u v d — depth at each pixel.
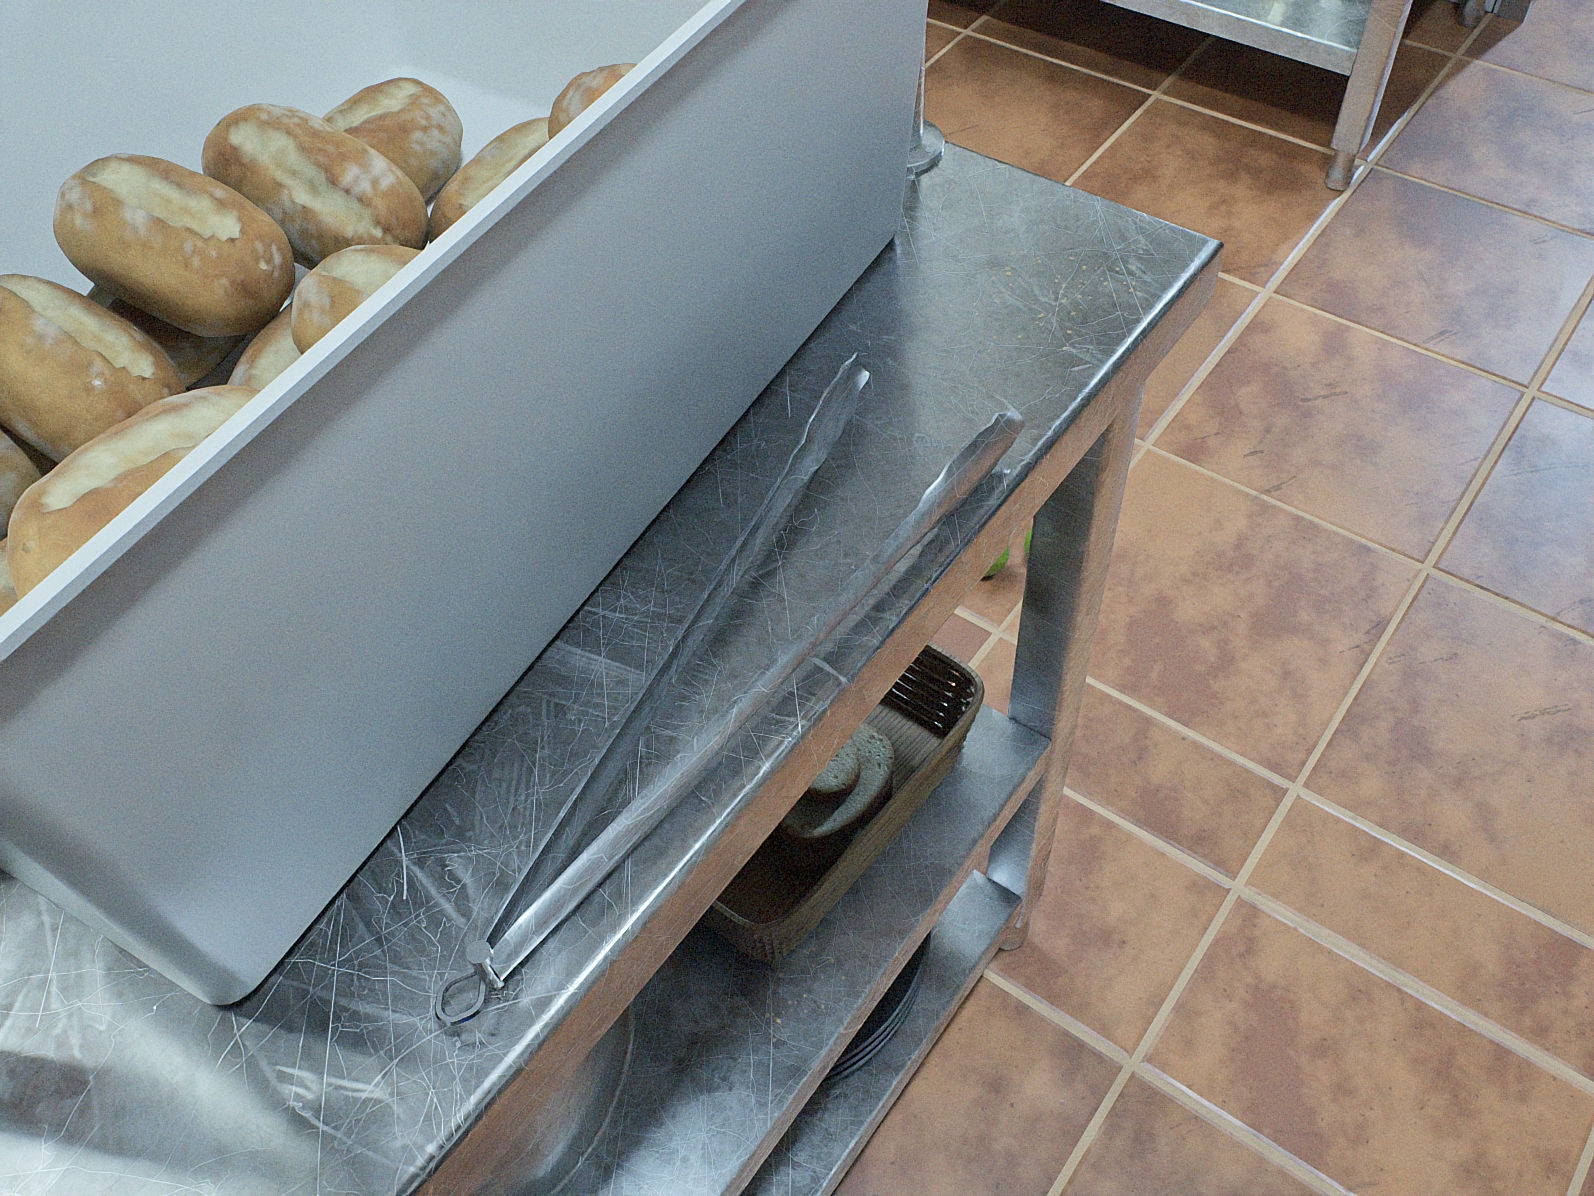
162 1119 0.431
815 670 0.525
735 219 0.520
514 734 0.513
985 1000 1.231
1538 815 1.320
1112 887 1.293
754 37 0.474
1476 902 1.268
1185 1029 1.207
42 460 0.571
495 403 0.429
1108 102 2.086
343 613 0.405
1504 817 1.320
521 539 0.479
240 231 0.570
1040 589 0.865
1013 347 0.632
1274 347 1.737
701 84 0.456
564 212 0.417
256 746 0.395
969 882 1.171
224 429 0.330
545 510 0.486
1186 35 2.192
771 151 0.522
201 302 0.568
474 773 0.504
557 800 0.495
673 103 0.446
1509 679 1.417
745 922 0.816
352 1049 0.442
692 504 0.581
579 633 0.541
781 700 0.518
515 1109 0.448
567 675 0.529
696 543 0.567
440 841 0.487
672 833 0.485
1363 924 1.260
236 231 0.572
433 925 0.467
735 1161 0.804
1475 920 1.258
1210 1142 1.148
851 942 0.885
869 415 0.609
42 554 0.397
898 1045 1.087
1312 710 1.404
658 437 0.541
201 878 0.398
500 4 0.728
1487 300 1.774
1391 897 1.275
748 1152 0.808
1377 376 1.698
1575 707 1.392
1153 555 1.538
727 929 0.847
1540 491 1.572
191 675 0.357
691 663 0.530
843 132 0.573
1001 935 1.152
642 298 0.482
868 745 0.918
